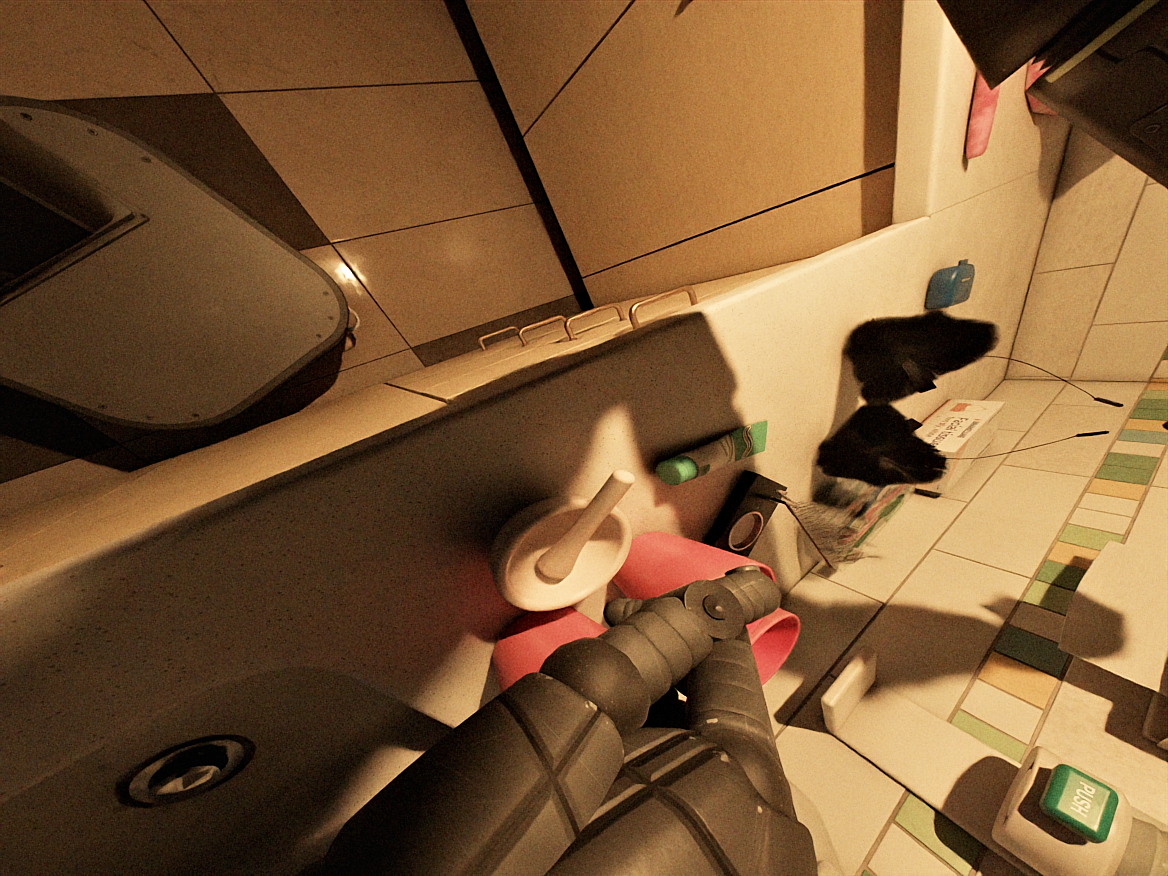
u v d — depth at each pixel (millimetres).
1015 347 851
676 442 319
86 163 463
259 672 195
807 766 375
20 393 636
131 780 306
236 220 546
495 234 965
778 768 50
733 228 642
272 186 723
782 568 523
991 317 700
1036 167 591
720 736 54
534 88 735
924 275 487
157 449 746
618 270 905
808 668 455
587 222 871
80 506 444
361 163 783
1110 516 517
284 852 328
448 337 978
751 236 629
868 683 398
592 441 269
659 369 283
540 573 255
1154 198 609
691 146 601
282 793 358
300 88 705
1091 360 780
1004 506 582
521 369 400
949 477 590
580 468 270
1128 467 581
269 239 571
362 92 752
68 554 247
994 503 592
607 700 53
